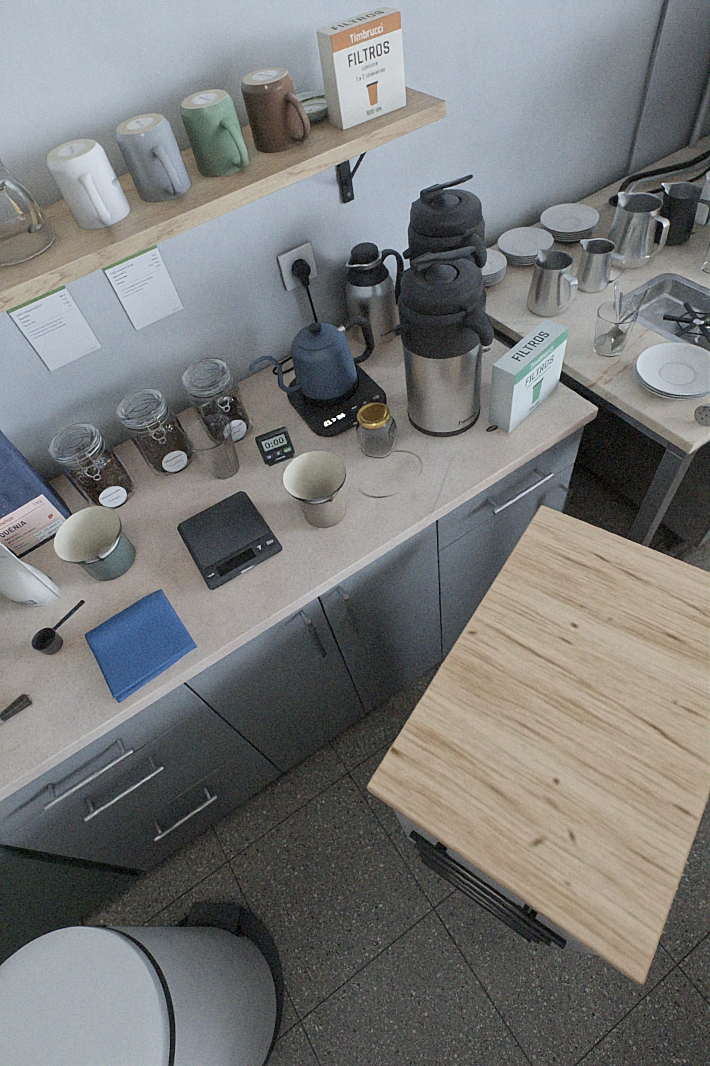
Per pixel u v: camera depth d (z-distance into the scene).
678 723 0.840
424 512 1.069
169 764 1.182
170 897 1.554
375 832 1.577
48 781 0.974
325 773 1.683
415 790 0.836
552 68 1.283
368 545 1.044
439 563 1.275
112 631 0.994
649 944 0.701
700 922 1.373
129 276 1.071
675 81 1.495
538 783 0.819
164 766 1.105
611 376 1.180
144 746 1.078
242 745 1.323
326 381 1.187
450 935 1.425
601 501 2.099
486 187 1.398
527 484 1.261
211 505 1.151
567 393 1.196
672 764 0.810
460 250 0.890
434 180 1.303
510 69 1.228
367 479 1.134
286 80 0.865
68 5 0.794
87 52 0.836
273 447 1.163
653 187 1.577
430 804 0.823
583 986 1.335
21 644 1.022
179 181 0.843
